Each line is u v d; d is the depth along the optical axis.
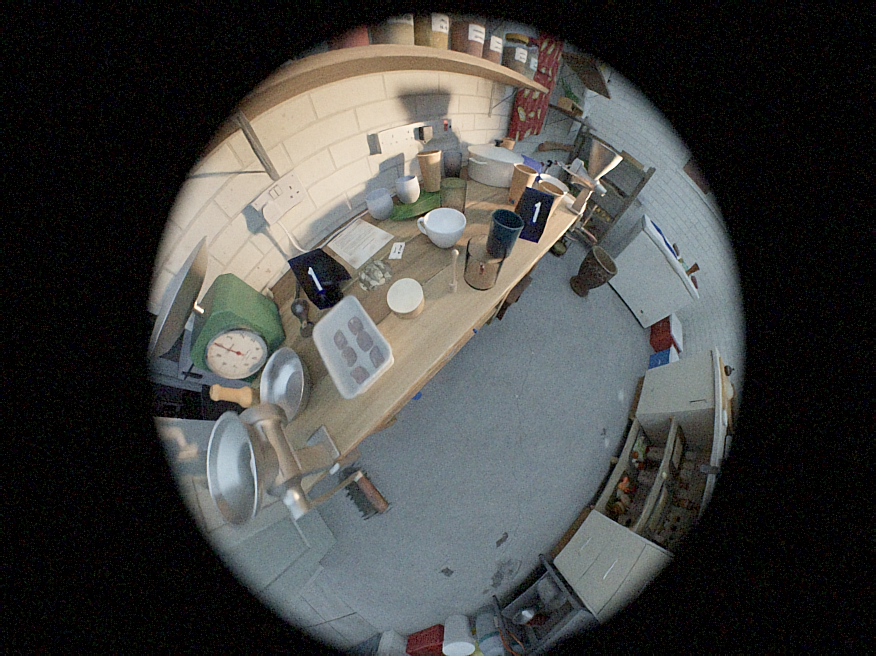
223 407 0.961
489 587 0.621
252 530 0.289
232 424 0.094
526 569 0.664
